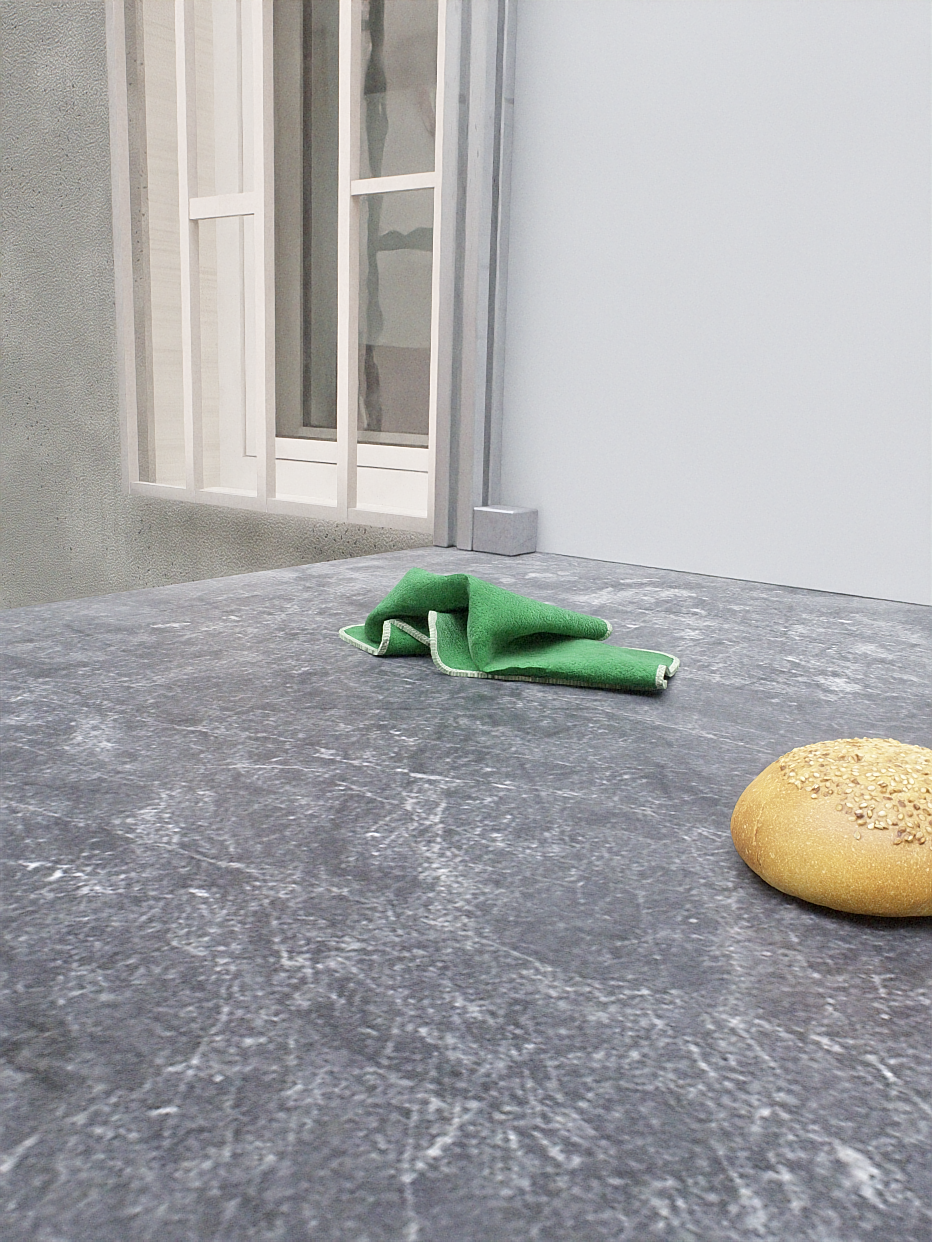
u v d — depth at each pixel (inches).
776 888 11.79
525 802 14.22
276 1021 9.21
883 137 27.44
